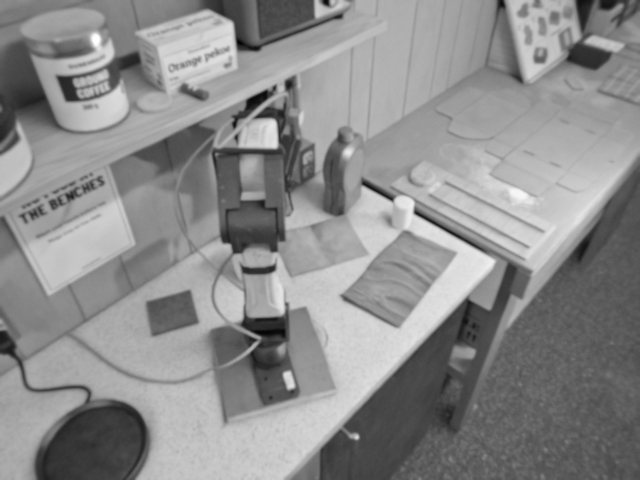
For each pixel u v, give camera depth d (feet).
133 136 2.483
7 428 3.107
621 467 5.940
